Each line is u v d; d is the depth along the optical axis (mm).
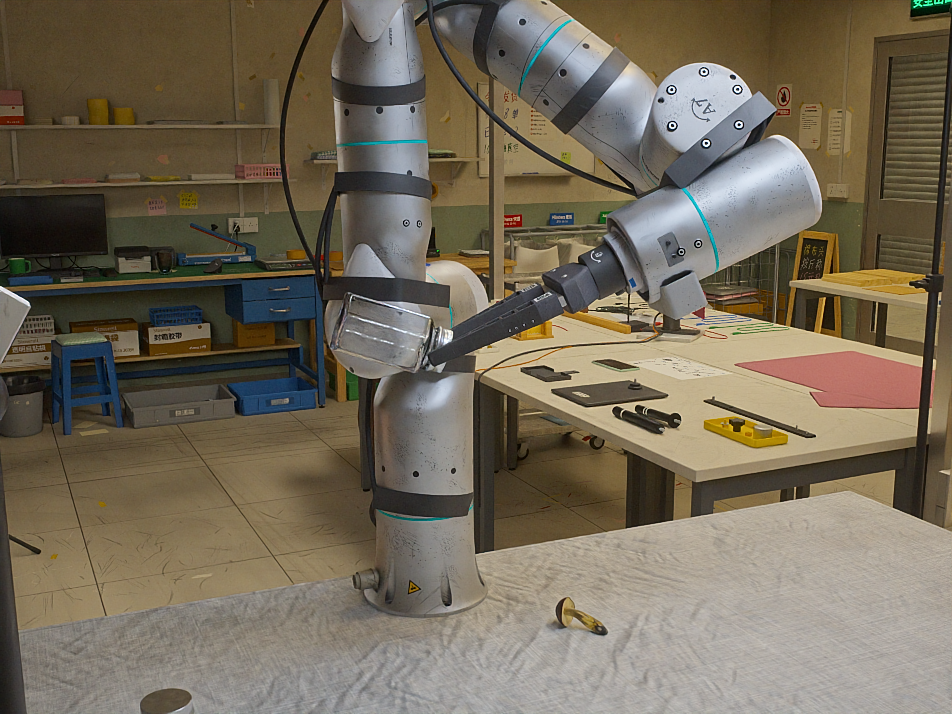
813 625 1293
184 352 6019
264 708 1111
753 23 7520
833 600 1362
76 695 1138
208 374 6371
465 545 1349
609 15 7042
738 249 1034
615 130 1163
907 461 2600
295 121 6315
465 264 6279
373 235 1202
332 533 4079
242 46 6112
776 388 3059
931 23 6313
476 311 1322
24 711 438
